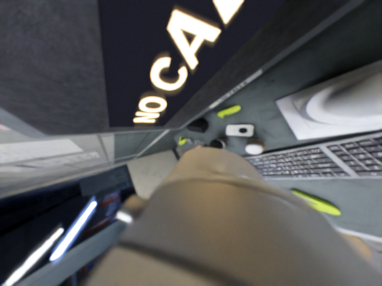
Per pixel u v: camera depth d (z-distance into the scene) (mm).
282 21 88
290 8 79
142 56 78
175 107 178
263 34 94
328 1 84
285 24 91
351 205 242
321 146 245
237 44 95
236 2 65
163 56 83
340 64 214
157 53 80
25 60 60
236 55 108
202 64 105
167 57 85
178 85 124
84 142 366
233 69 129
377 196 215
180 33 71
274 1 71
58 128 131
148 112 165
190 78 119
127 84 99
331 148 232
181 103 171
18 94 76
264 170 346
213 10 65
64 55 63
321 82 236
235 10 69
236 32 84
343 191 246
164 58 85
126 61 78
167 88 123
